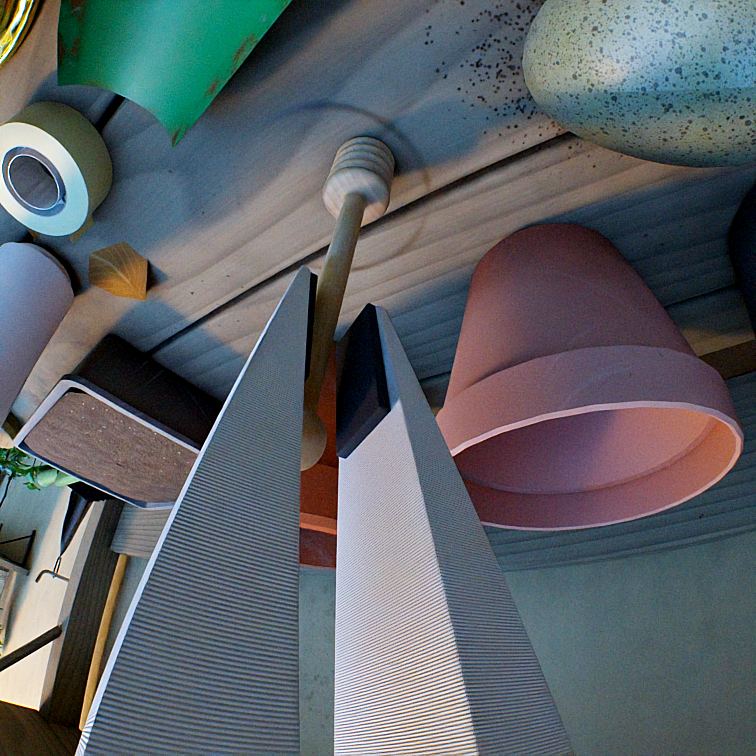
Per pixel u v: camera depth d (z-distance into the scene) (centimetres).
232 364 24.8
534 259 13.0
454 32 9.7
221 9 8.9
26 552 89.7
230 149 13.6
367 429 6.6
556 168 12.7
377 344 7.7
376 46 10.3
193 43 9.8
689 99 5.6
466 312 15.2
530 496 16.4
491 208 14.5
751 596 15.6
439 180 13.9
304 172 14.2
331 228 16.2
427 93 11.4
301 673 30.0
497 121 11.8
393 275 17.8
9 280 15.8
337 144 13.2
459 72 10.7
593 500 15.5
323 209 15.5
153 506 41.5
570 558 20.8
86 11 7.9
